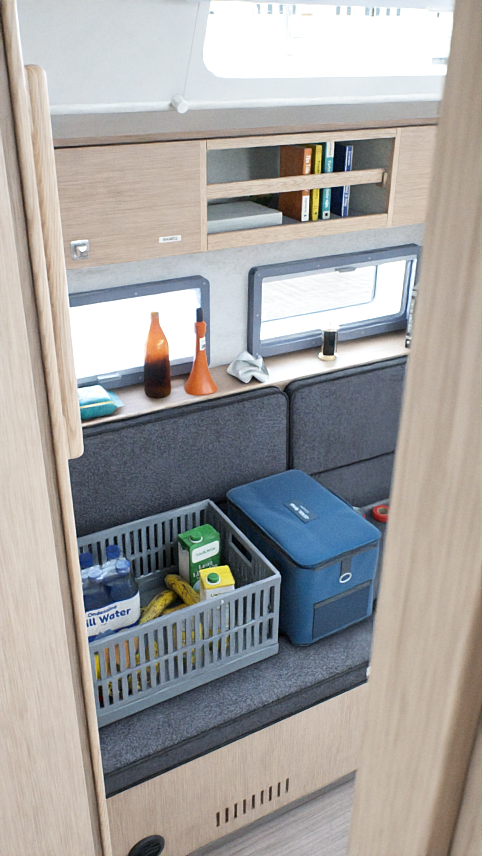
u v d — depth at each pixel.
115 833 1.622
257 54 2.032
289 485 1.945
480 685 0.230
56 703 0.965
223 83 1.245
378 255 2.308
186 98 1.232
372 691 0.269
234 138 1.663
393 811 0.274
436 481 0.212
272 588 1.701
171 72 1.185
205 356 2.045
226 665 1.698
